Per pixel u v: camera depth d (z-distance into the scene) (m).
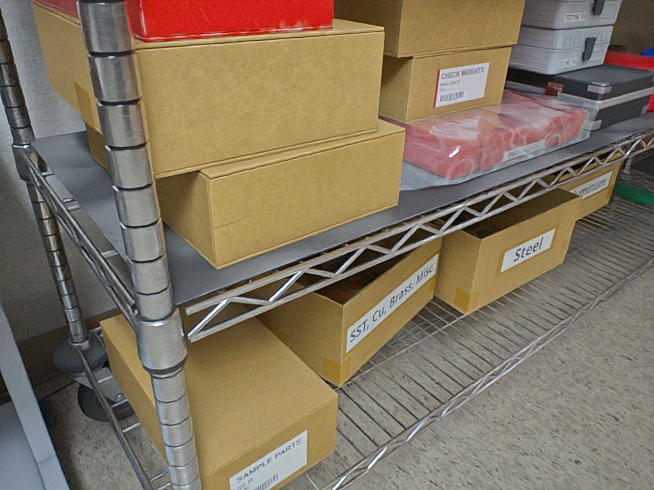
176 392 0.388
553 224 0.956
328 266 0.968
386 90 0.609
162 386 0.380
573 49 0.768
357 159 0.453
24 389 0.655
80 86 0.443
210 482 0.508
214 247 0.394
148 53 0.317
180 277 0.394
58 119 0.825
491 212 0.577
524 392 1.005
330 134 0.432
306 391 0.596
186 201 0.411
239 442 0.532
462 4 0.576
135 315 0.355
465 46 0.608
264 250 0.427
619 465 0.866
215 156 0.375
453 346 1.116
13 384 0.643
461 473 0.843
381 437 0.901
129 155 0.291
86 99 0.437
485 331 1.164
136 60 0.278
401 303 0.820
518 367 1.065
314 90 0.403
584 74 0.784
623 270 1.413
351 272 0.462
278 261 0.418
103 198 0.511
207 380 0.606
